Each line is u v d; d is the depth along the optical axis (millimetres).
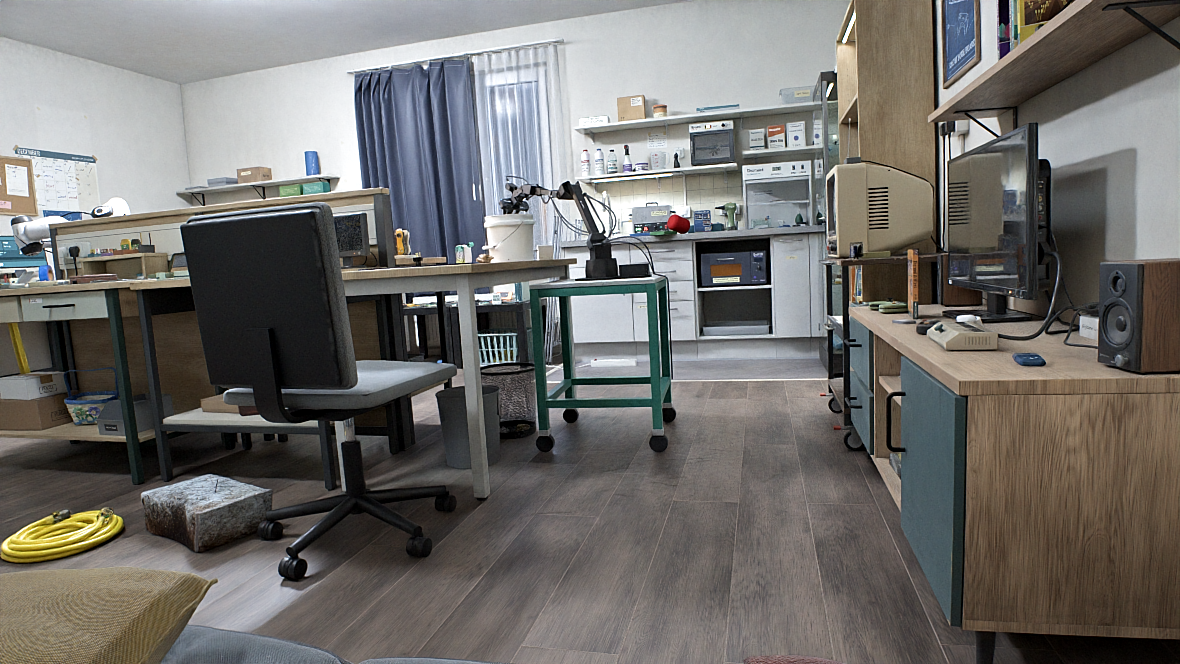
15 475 2580
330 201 2626
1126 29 1169
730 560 1562
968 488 1003
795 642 1215
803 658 477
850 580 1428
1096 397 944
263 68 5600
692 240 4349
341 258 2645
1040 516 982
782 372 3877
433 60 5156
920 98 2680
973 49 2205
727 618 1312
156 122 5606
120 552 1782
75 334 3057
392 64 5206
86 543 1791
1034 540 988
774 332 4291
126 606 445
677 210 4892
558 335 4844
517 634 1299
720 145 4591
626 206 4982
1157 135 1192
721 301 4865
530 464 2402
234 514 1810
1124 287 953
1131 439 938
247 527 1855
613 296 4506
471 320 1987
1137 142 1260
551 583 1502
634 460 2378
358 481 1802
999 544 1001
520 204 3075
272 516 1818
